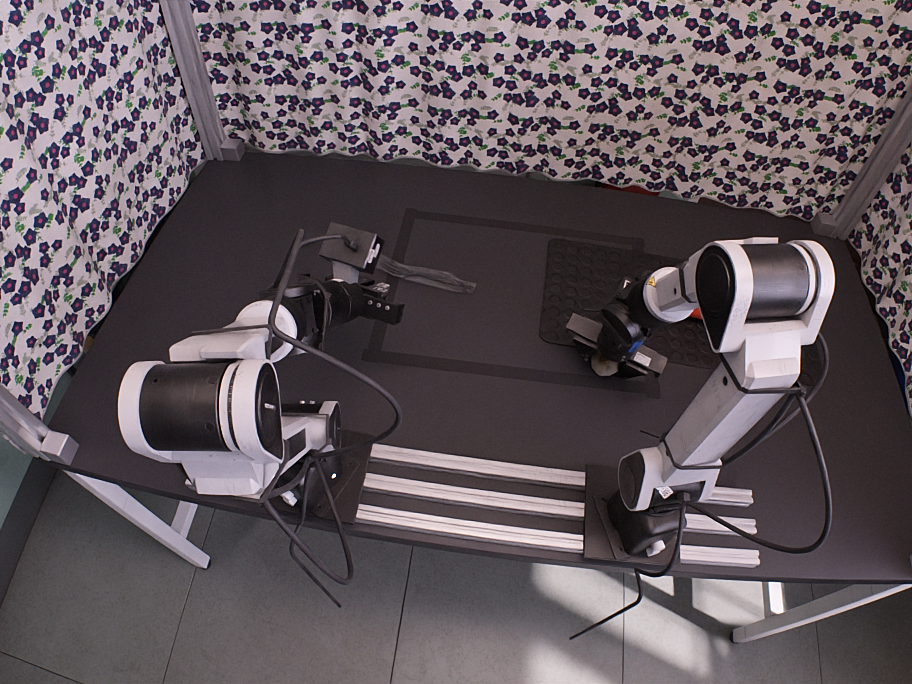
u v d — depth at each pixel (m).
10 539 1.238
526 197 1.110
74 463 0.732
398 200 1.091
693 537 0.709
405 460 0.745
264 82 1.041
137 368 0.331
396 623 1.266
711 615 1.284
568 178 1.143
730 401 0.423
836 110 0.901
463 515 0.723
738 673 1.194
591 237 1.047
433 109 1.058
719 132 0.997
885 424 0.818
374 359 0.865
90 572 1.275
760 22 0.811
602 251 1.022
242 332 0.411
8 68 0.596
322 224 1.044
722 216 1.107
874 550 0.690
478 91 1.019
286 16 0.933
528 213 1.081
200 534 1.367
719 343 0.400
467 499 0.715
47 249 0.742
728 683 1.181
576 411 0.822
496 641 1.248
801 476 0.763
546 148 1.108
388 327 0.903
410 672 1.198
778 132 0.969
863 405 0.840
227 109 1.115
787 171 1.041
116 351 0.854
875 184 0.963
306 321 0.568
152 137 0.955
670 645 1.242
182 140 1.078
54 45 0.661
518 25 0.903
